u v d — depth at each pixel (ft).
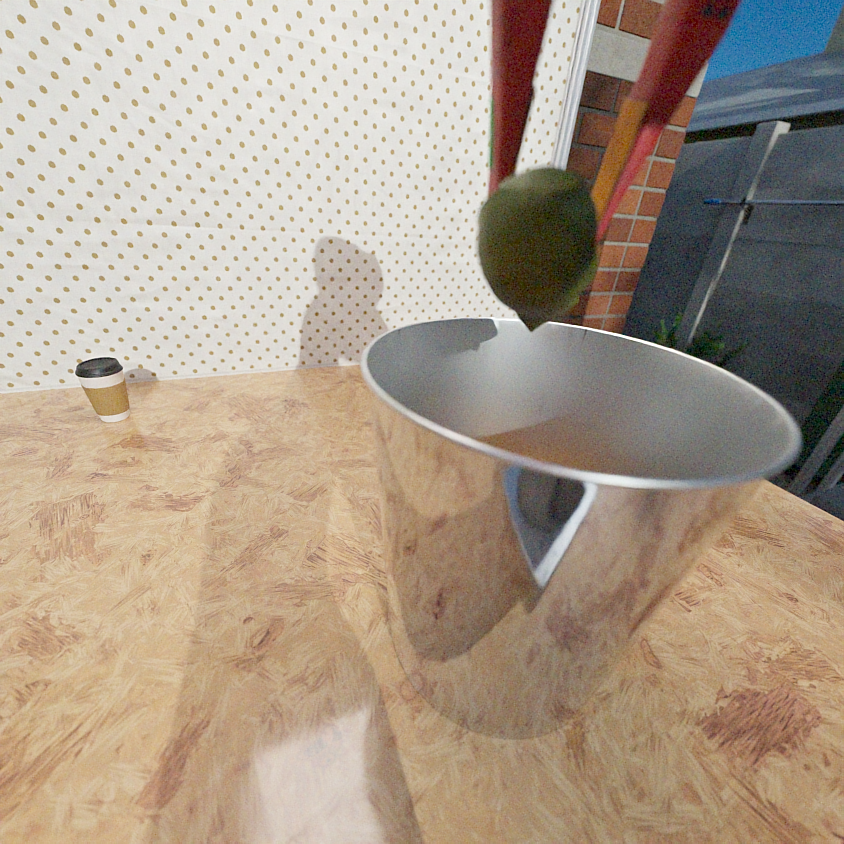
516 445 1.451
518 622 0.739
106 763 0.947
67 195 2.228
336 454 2.179
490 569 0.688
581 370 1.272
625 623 0.746
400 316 3.381
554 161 3.239
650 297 11.418
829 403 6.915
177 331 2.764
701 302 9.988
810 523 1.929
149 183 2.342
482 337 1.285
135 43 2.063
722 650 1.311
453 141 2.896
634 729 1.087
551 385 1.332
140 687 1.096
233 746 0.993
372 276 3.125
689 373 1.030
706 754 1.047
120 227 2.383
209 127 2.331
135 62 2.094
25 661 1.135
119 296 2.540
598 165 3.943
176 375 2.896
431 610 0.866
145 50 2.088
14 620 1.238
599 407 1.267
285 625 1.284
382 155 2.756
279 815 0.887
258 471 1.996
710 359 10.083
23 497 1.719
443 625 0.860
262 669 1.159
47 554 1.465
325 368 3.298
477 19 2.604
